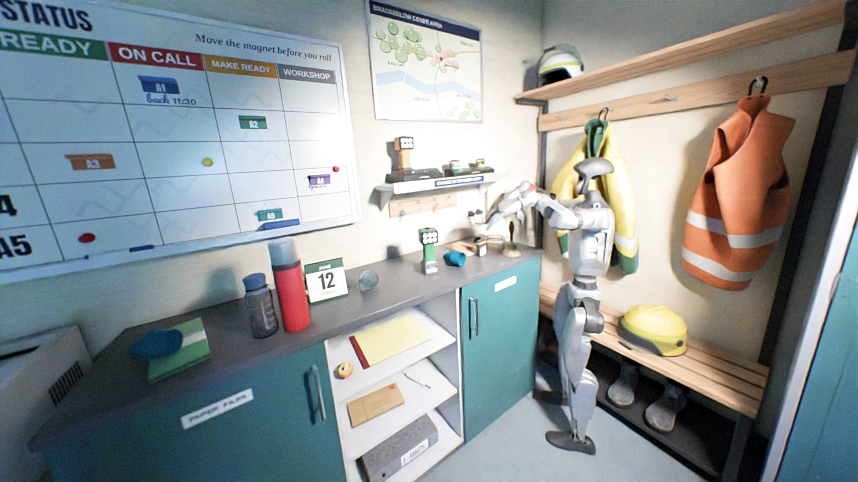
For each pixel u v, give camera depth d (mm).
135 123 737
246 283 672
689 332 1251
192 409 591
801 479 726
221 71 819
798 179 929
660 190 1256
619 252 1302
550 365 1561
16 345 649
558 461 1150
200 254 872
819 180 895
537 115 1705
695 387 987
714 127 1077
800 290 964
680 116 1156
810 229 925
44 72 642
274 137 922
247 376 643
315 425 760
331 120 1015
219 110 830
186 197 819
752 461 1103
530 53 1582
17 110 629
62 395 631
